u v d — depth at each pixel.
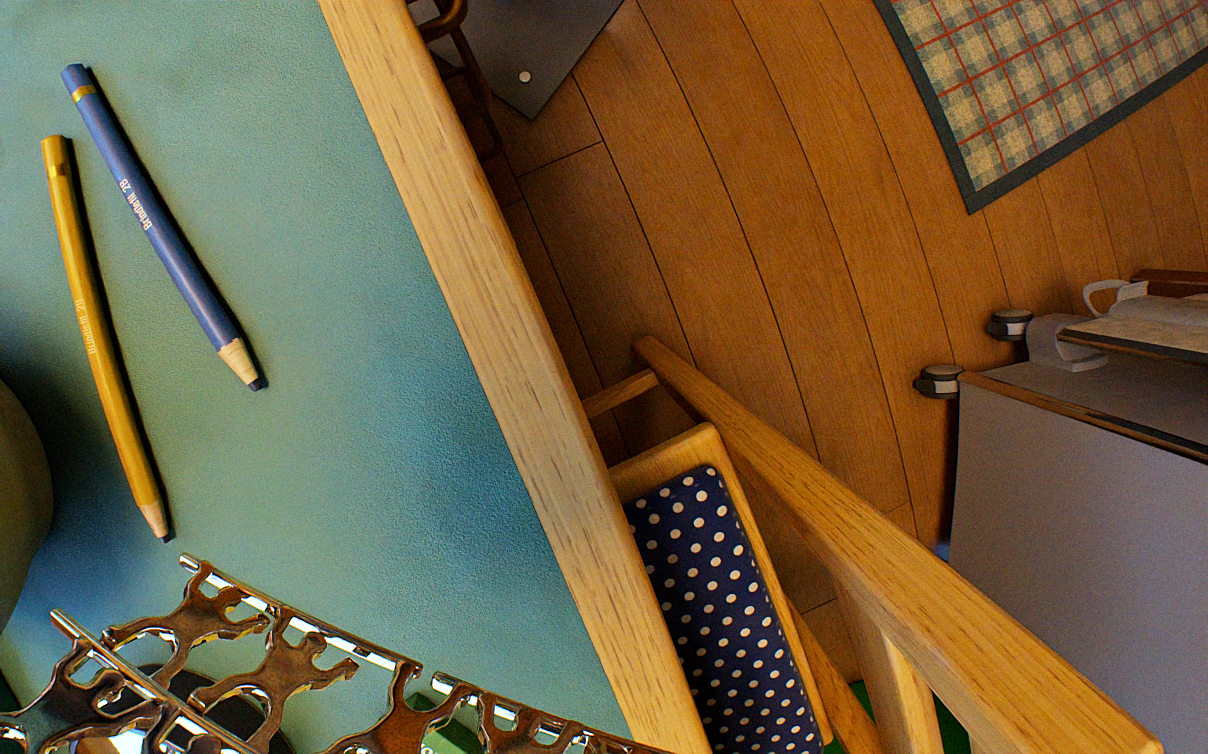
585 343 0.921
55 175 0.191
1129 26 0.694
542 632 0.180
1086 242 0.746
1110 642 0.384
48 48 0.200
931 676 0.161
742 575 0.410
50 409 0.207
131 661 0.208
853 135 0.823
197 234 0.192
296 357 0.188
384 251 0.182
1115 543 0.406
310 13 0.183
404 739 0.066
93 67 0.197
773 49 0.839
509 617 0.181
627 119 0.883
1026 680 0.120
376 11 0.180
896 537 0.224
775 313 0.858
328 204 0.184
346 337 0.185
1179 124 0.685
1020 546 0.567
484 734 0.069
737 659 0.412
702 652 0.417
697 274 0.876
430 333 0.181
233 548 0.196
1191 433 0.348
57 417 0.206
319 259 0.186
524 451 0.178
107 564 0.206
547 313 0.916
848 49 0.816
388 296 0.183
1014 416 0.600
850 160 0.826
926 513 0.820
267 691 0.070
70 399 0.205
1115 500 0.414
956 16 0.771
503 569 0.181
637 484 0.452
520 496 0.179
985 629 0.149
